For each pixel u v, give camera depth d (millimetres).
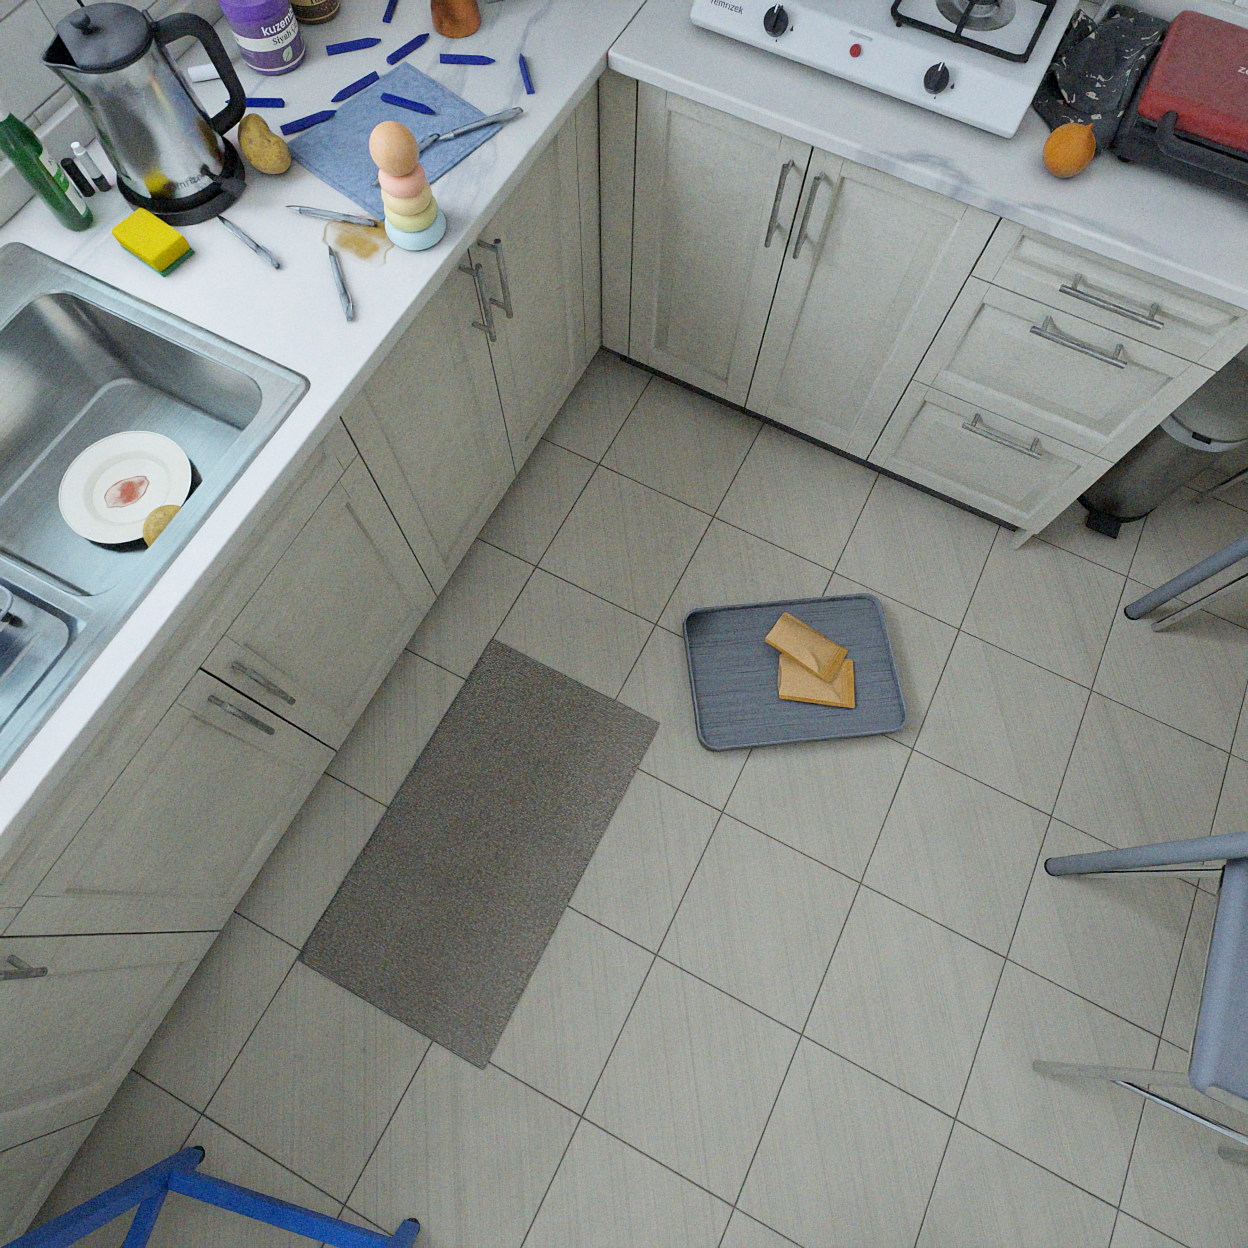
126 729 1039
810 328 1673
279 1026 1605
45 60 982
